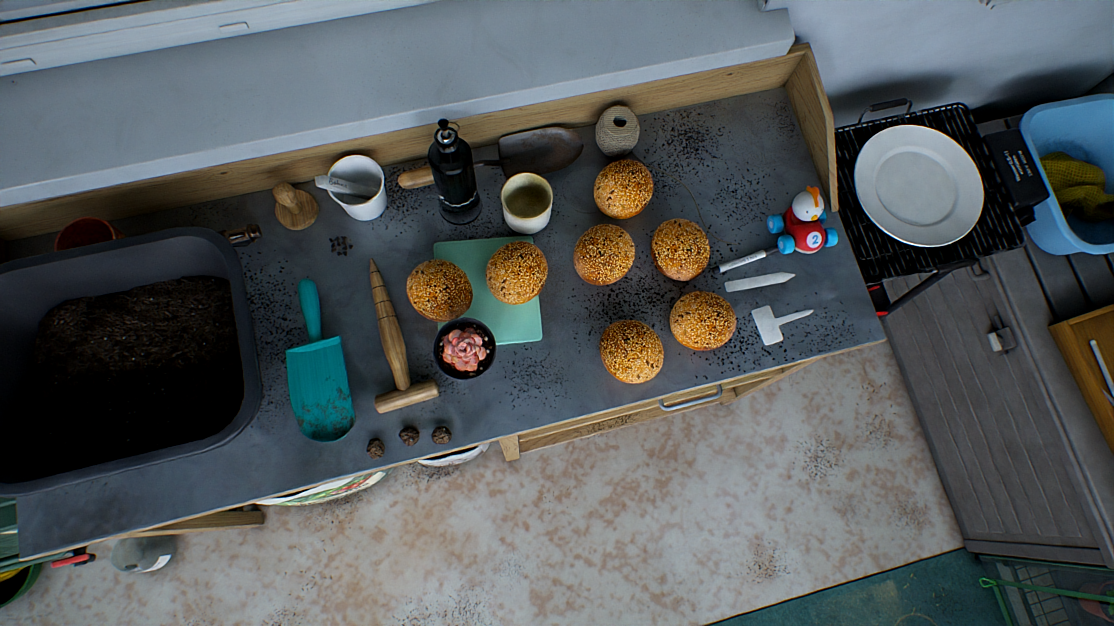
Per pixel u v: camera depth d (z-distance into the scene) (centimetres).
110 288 103.3
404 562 180.8
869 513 191.9
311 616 176.0
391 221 114.4
